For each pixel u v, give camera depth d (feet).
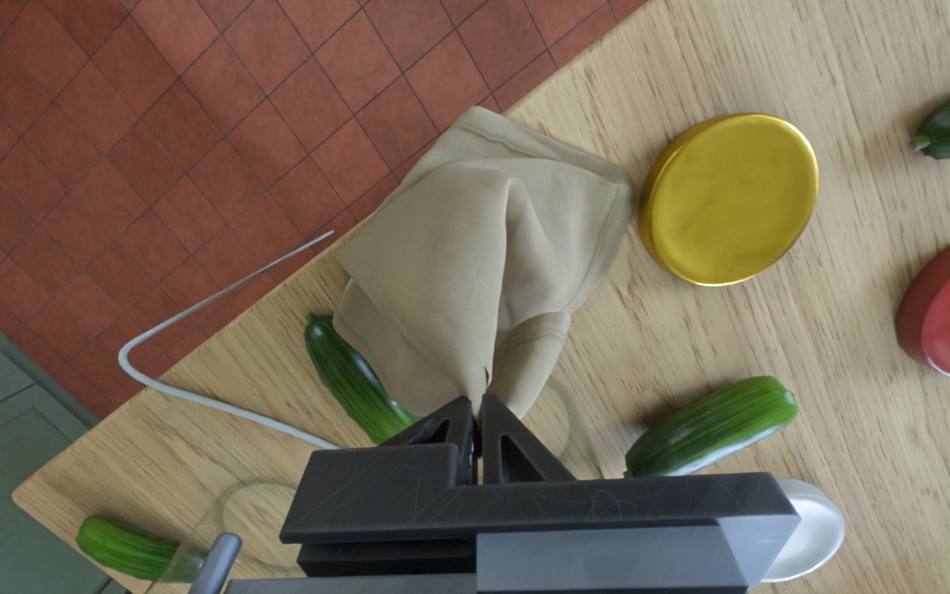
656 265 0.702
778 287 0.707
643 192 0.651
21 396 3.574
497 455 0.336
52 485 0.959
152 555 0.935
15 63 2.968
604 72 0.600
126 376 3.930
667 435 0.750
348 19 2.775
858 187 0.642
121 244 3.441
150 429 0.884
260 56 2.881
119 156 3.177
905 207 0.650
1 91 3.042
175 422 0.874
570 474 0.313
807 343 0.742
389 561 0.234
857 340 0.736
